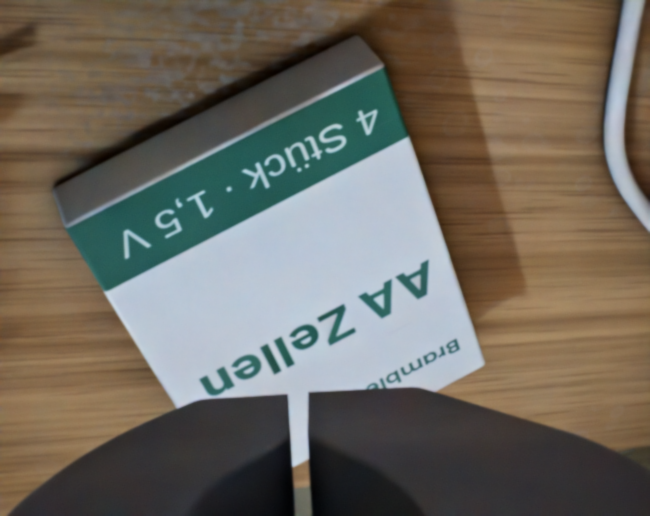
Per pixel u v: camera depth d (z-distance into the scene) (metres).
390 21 0.266
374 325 0.293
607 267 0.338
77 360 0.289
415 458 0.115
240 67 0.259
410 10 0.266
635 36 0.287
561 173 0.311
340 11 0.260
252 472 0.119
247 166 0.254
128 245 0.254
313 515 0.131
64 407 0.295
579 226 0.324
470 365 0.314
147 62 0.250
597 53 0.292
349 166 0.263
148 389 0.302
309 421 0.134
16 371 0.284
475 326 0.332
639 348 0.364
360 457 0.117
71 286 0.276
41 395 0.291
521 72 0.287
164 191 0.250
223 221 0.259
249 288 0.273
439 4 0.268
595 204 0.322
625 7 0.283
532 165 0.305
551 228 0.321
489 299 0.328
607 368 0.364
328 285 0.281
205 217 0.257
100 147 0.258
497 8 0.274
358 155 0.262
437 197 0.300
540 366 0.351
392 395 0.146
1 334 0.276
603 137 0.309
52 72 0.244
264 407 0.143
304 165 0.259
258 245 0.267
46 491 0.111
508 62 0.284
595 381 0.365
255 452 0.121
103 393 0.297
